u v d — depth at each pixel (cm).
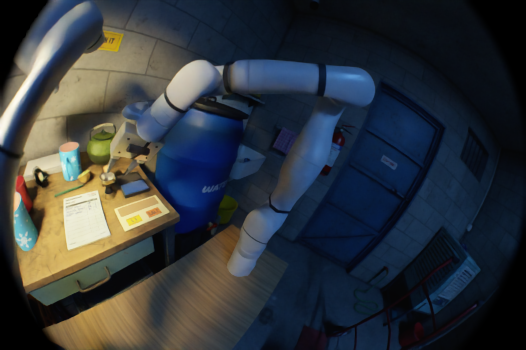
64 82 19.2
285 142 147.6
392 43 80.2
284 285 116.1
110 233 26.6
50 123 19.8
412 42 60.4
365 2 54.6
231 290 44.2
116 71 41.0
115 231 28.1
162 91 70.6
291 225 170.5
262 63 23.0
